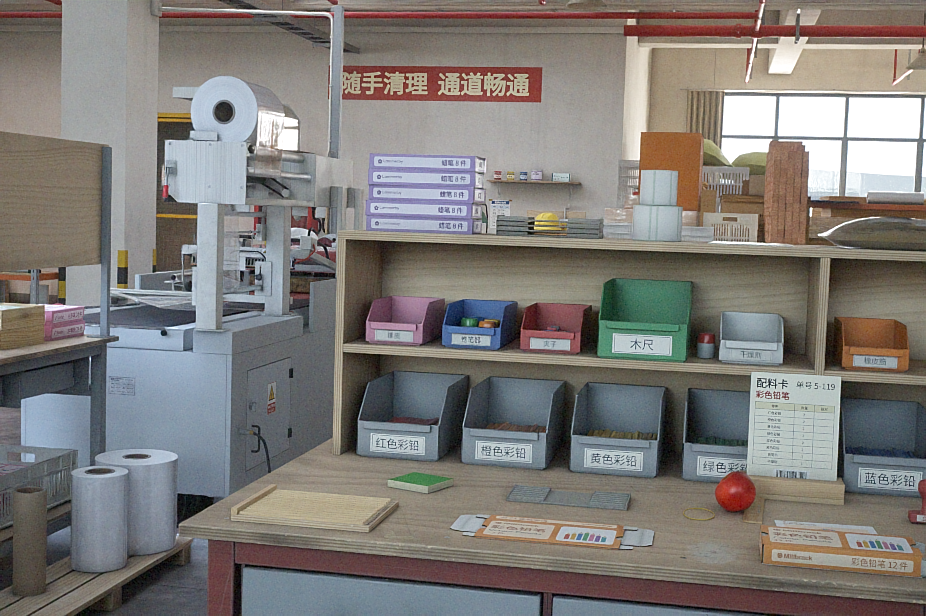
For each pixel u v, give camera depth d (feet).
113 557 12.559
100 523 12.459
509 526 5.689
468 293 7.890
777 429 6.566
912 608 5.066
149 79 29.631
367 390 7.378
